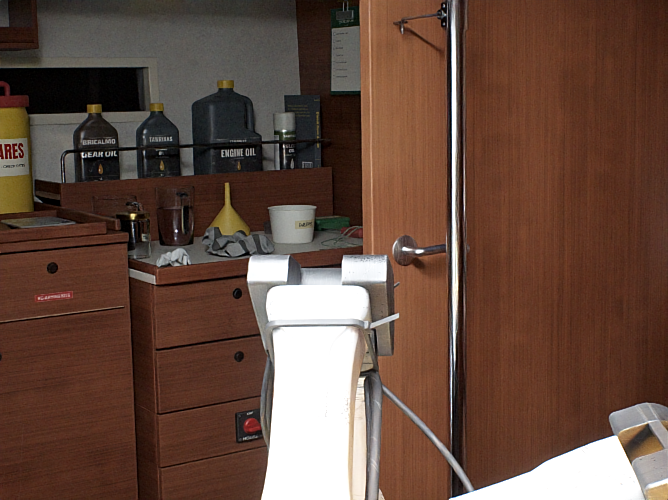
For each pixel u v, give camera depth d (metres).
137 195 3.057
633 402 2.169
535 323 2.007
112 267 2.545
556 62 1.969
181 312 2.561
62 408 2.515
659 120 2.126
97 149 2.984
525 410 2.015
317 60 3.459
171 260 2.594
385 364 1.834
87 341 2.530
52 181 3.145
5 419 2.446
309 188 3.352
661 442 0.426
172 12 3.315
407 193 1.823
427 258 1.859
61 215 2.851
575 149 2.016
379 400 0.731
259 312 0.765
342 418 0.685
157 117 3.180
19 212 2.809
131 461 2.620
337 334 0.713
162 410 2.561
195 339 2.588
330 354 0.707
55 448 2.515
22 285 2.436
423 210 1.844
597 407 2.116
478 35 1.868
